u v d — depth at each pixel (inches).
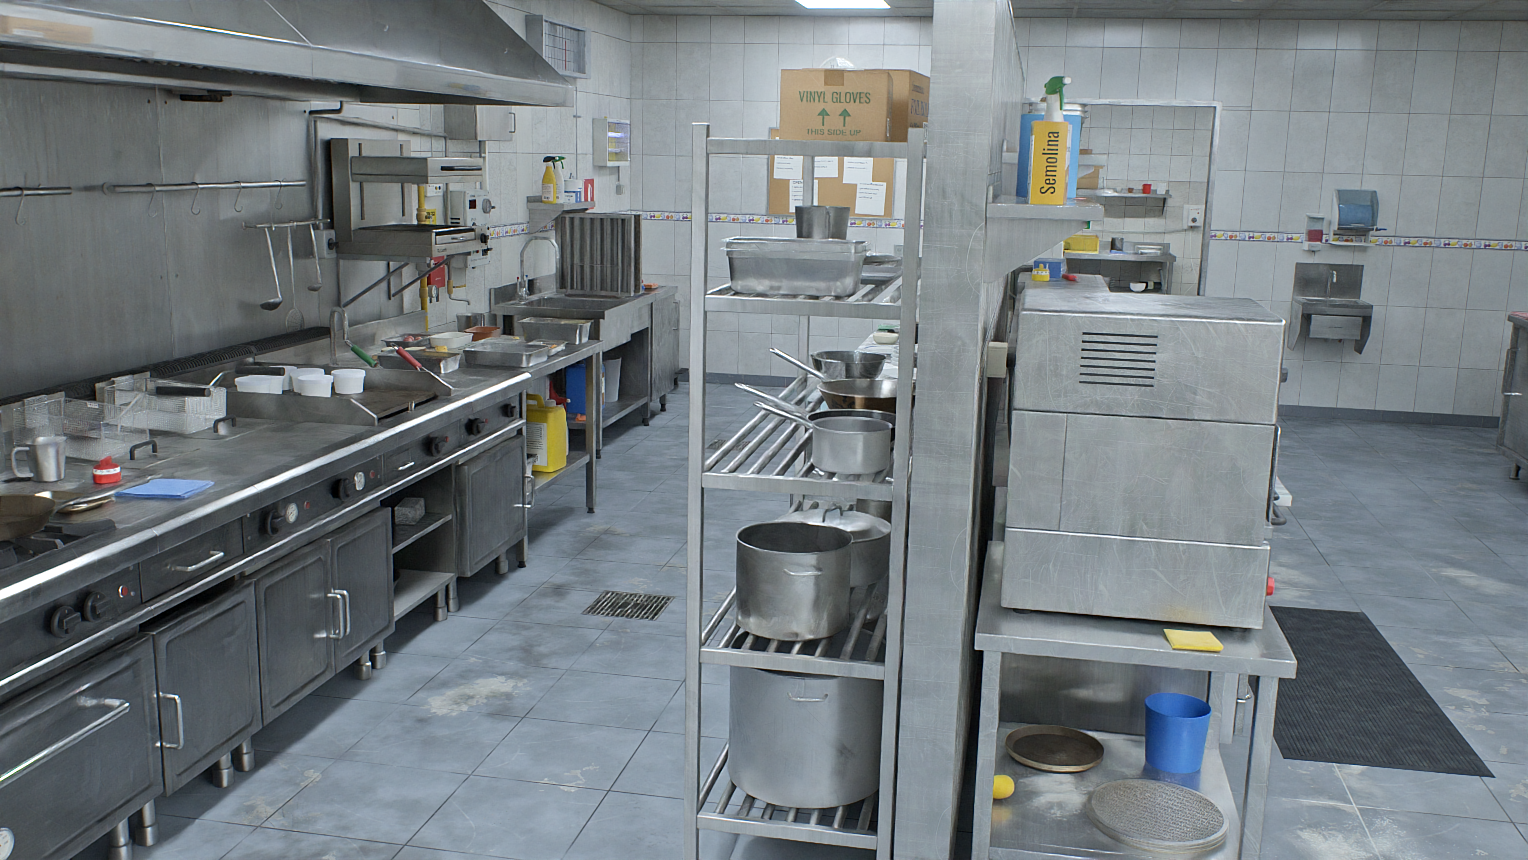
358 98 220.27
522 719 165.64
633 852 134.96
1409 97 358.00
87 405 164.76
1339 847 139.56
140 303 184.78
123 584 124.23
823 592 125.11
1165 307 120.39
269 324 216.47
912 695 116.81
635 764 154.28
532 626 197.94
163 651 128.94
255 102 208.74
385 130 250.64
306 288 226.83
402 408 184.67
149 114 184.17
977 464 132.22
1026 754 140.00
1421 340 369.20
